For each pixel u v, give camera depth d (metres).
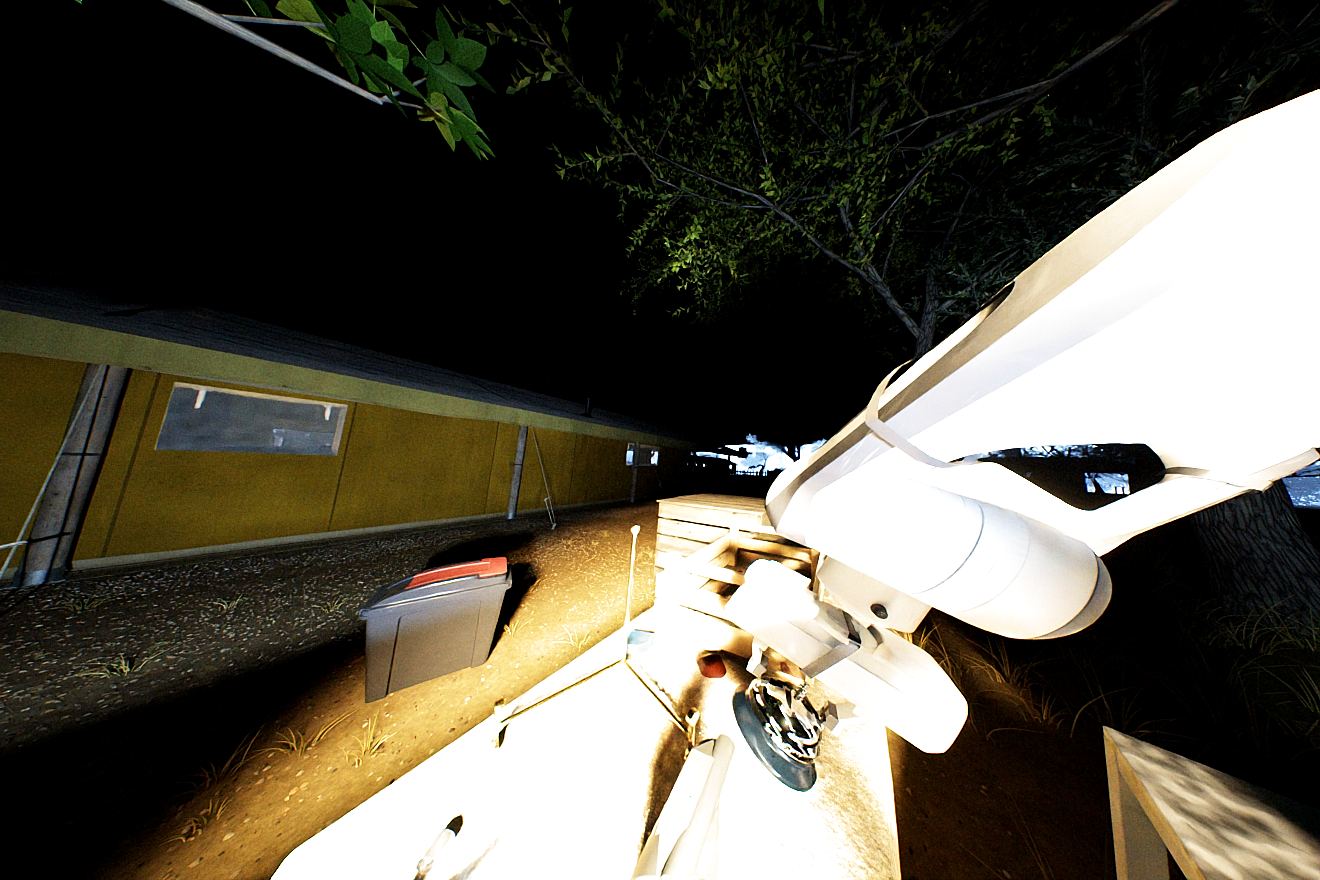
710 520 1.763
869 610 0.214
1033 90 1.298
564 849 0.220
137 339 1.680
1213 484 0.252
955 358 0.067
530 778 0.268
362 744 0.745
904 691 0.216
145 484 1.920
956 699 0.198
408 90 0.703
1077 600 0.118
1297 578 1.622
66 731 0.779
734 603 0.273
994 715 0.945
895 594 0.210
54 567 1.624
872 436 0.095
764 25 1.638
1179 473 0.267
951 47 2.141
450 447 3.388
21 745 0.739
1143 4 4.171
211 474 2.119
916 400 0.076
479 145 0.889
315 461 2.532
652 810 0.247
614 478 5.768
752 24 1.534
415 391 2.759
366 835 0.224
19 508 1.629
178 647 1.121
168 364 1.759
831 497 0.144
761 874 0.210
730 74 1.528
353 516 2.727
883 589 0.214
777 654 0.413
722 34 1.528
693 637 0.481
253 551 2.217
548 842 0.224
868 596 0.217
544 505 4.448
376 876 0.202
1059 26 1.649
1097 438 0.057
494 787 0.260
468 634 1.070
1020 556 0.129
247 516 2.247
